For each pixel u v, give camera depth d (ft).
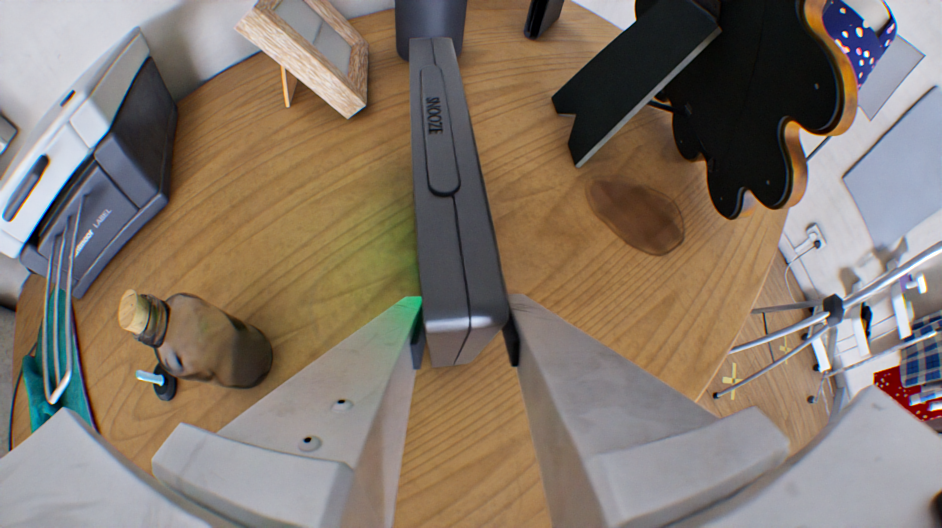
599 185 0.773
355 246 0.622
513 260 0.654
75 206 0.267
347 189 0.676
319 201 0.655
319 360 0.191
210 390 0.456
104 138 0.276
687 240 0.750
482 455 0.495
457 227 0.286
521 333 0.246
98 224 0.377
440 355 0.388
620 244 0.708
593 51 1.143
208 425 0.425
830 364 2.880
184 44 0.615
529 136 0.816
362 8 1.091
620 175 0.806
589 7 1.797
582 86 0.771
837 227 2.834
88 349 0.366
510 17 1.191
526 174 0.755
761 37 0.276
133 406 0.375
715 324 0.657
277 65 0.878
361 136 0.747
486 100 0.861
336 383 0.165
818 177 2.912
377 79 0.859
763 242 0.820
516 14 1.221
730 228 0.808
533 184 0.744
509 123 0.828
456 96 0.356
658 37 0.525
